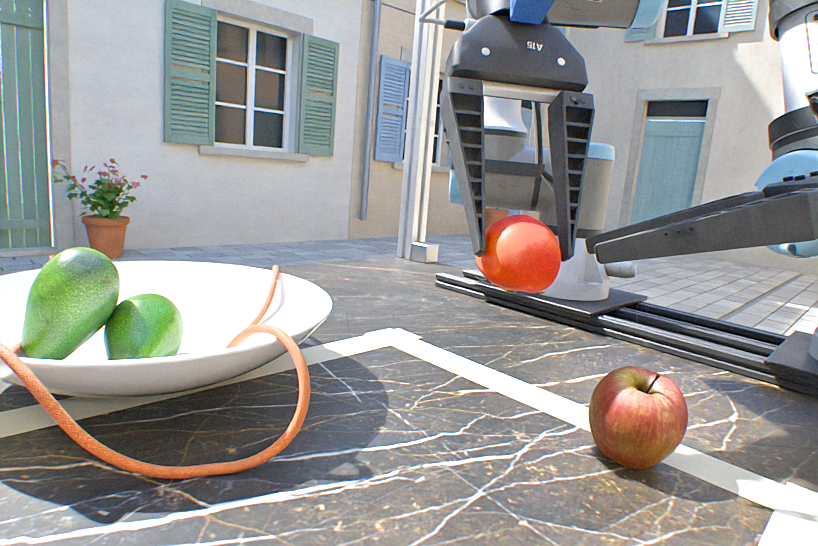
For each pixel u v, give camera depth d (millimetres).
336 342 522
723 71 7565
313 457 315
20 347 355
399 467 313
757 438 384
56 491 260
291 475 295
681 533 269
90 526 238
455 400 412
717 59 7605
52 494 257
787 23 445
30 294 345
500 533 260
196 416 351
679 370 522
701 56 7757
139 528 241
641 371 333
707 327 663
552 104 375
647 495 302
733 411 430
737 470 336
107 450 260
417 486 295
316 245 5893
